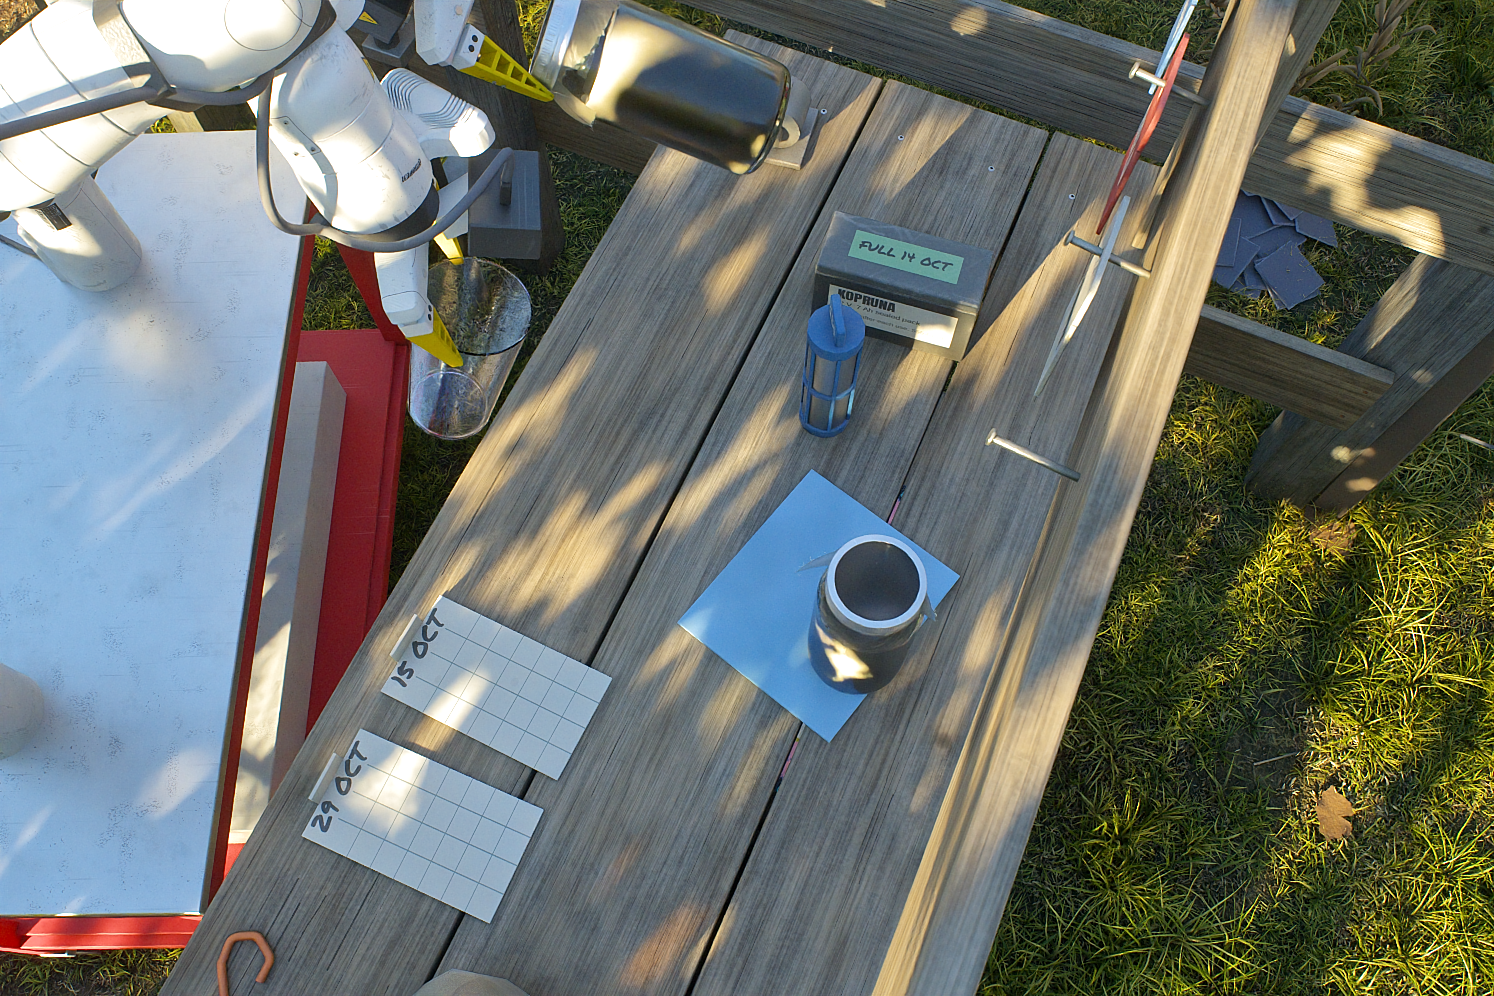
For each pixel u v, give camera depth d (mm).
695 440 1083
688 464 1078
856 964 900
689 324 1134
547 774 955
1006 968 1647
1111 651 1872
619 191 2235
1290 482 1912
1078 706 1824
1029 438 1086
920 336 1099
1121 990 1628
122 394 1298
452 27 715
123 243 1333
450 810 942
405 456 1997
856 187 1202
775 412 1095
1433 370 1555
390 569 1916
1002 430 1089
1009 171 1212
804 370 1026
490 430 1086
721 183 1203
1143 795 1743
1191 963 1657
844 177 1207
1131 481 493
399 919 911
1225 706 1839
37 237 1261
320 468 1679
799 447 1081
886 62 1460
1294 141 1306
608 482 1065
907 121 1238
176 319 1338
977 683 991
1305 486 1903
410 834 934
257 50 571
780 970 898
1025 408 1099
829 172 1210
